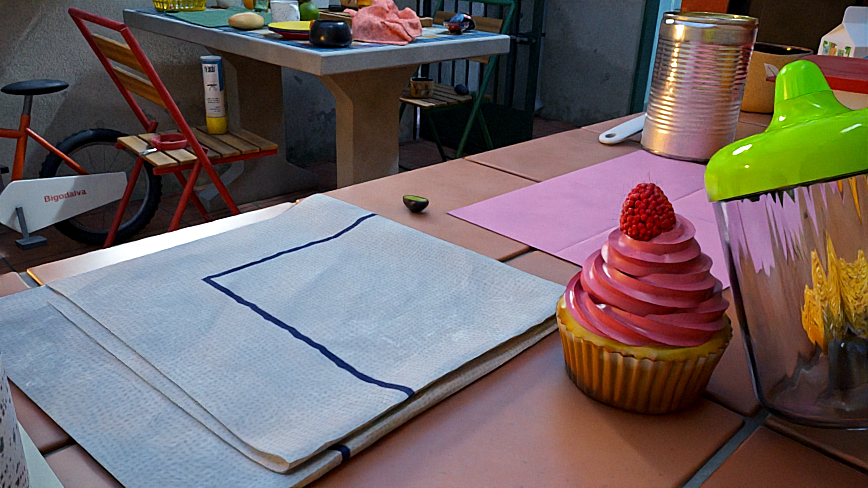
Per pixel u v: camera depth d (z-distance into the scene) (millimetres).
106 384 265
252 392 260
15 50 2406
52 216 2251
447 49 2112
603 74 4110
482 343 287
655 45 4434
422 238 384
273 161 2901
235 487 216
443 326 309
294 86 3230
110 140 2382
